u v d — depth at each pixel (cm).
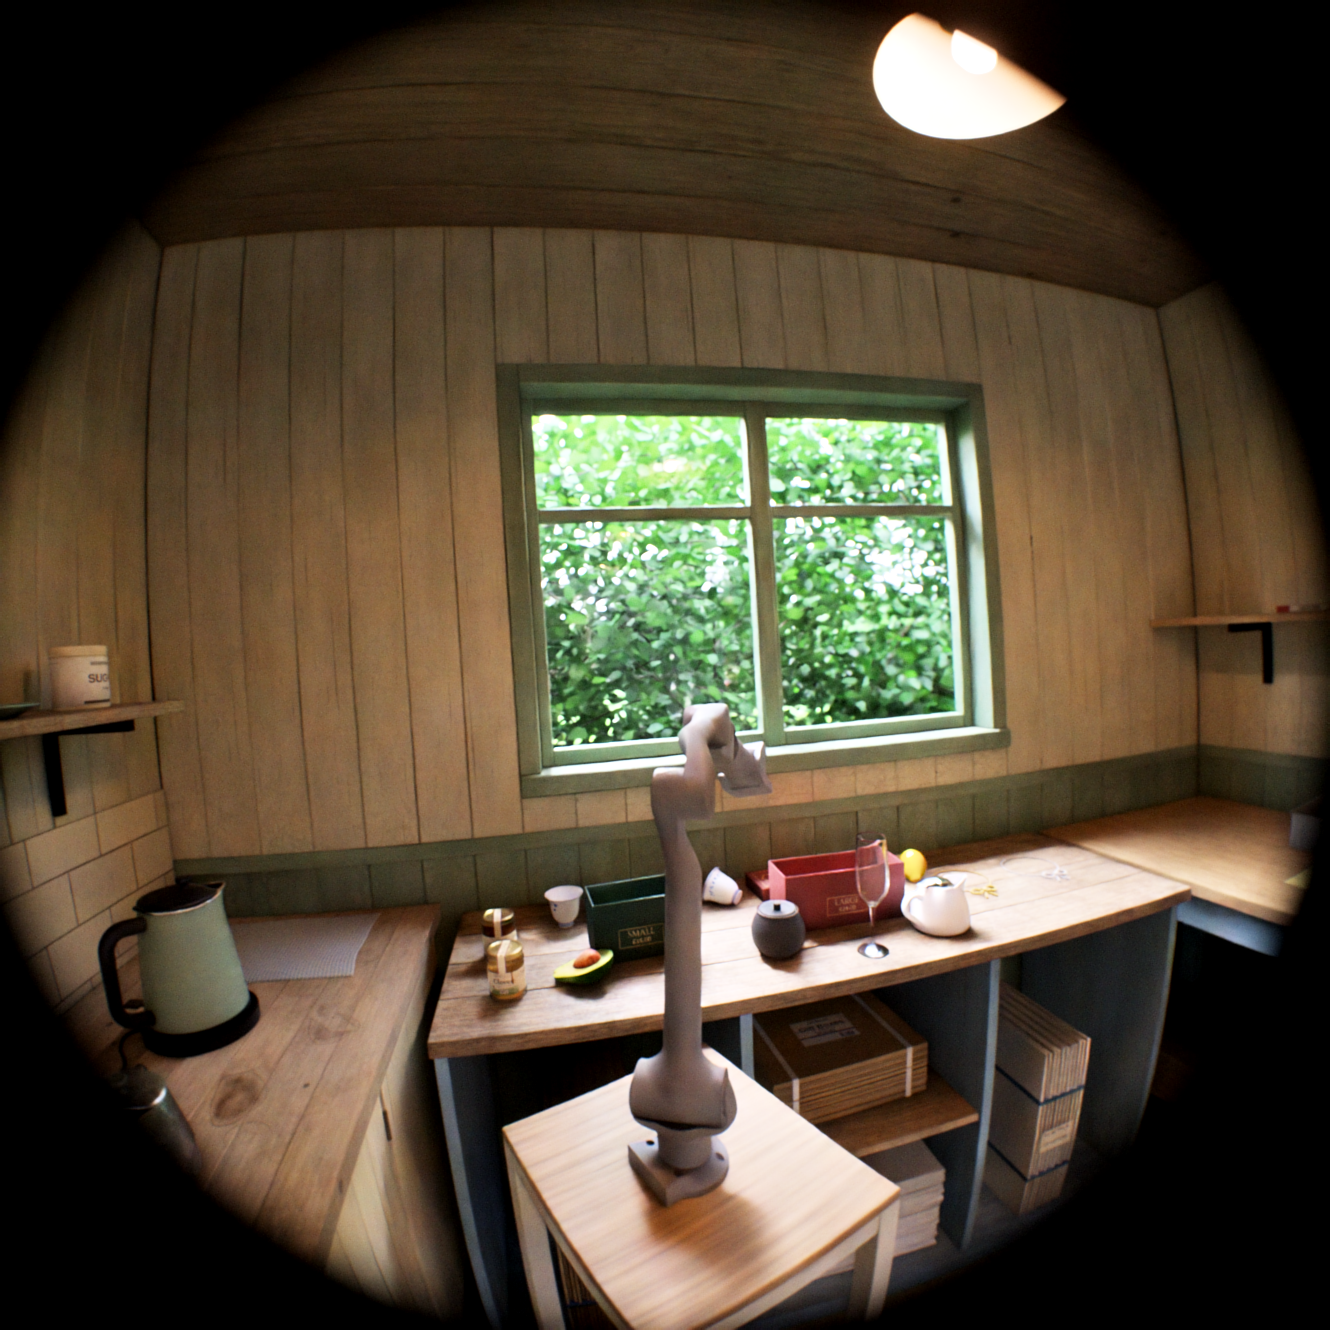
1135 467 169.0
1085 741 165.5
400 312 131.9
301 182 111.4
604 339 140.3
